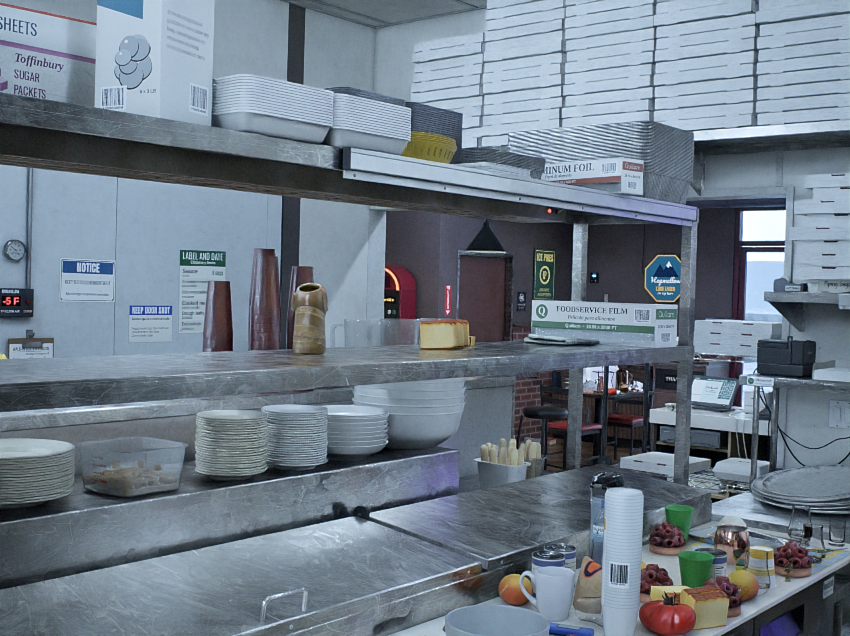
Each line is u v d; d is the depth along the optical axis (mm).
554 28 4702
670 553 2834
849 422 4305
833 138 4270
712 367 10824
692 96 4281
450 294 10610
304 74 5612
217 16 5153
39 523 1997
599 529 2513
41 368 1917
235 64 5252
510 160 2937
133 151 1969
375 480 2723
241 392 1993
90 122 1724
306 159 2098
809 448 4357
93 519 2088
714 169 4692
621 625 2043
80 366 1986
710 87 4231
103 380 1762
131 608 1891
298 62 5576
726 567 2467
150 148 1998
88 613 1846
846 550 2935
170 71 1860
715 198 4762
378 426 2734
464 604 2327
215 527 2326
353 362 2289
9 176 4359
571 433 3721
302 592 1966
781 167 4491
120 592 1959
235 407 2796
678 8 4312
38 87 1924
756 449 4281
